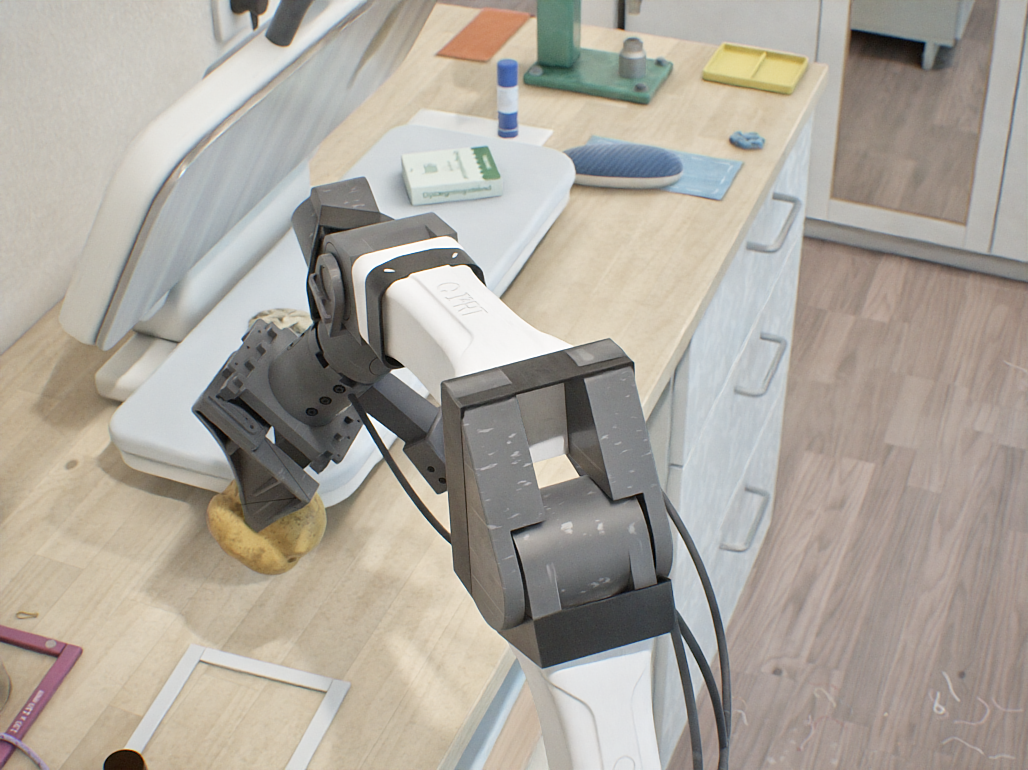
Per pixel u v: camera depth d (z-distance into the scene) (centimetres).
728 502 219.1
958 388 307.7
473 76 211.6
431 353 86.6
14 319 163.2
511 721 173.8
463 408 76.6
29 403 155.2
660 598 79.9
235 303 155.2
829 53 321.5
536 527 78.5
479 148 174.9
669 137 197.5
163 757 119.6
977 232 331.6
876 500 281.6
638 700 81.6
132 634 130.1
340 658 128.1
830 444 294.3
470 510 79.2
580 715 80.6
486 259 161.0
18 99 155.2
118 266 127.7
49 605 132.7
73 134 165.6
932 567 267.6
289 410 107.9
